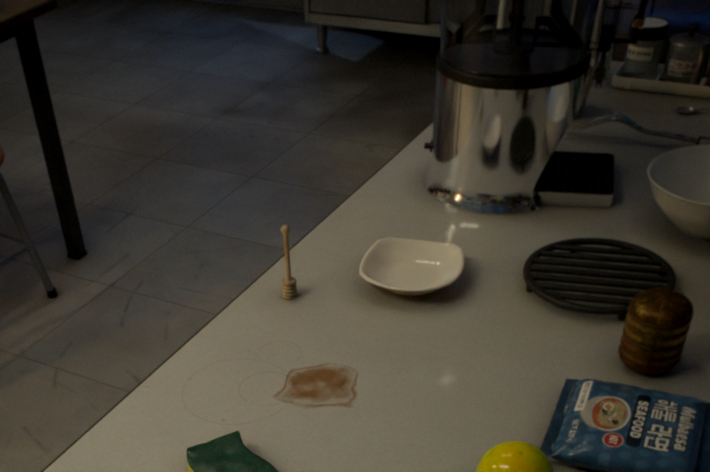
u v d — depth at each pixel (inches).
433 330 47.67
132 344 100.84
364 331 48.03
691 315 41.49
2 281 112.71
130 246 116.94
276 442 42.05
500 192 55.46
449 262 51.10
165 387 45.67
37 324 105.10
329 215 57.54
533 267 50.12
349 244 54.73
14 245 119.23
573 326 47.09
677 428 38.85
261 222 119.22
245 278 109.34
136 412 44.37
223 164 132.75
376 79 152.67
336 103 146.38
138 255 115.11
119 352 99.89
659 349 42.18
